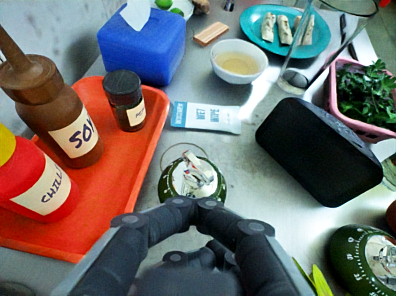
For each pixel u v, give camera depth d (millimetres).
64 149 227
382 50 1796
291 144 288
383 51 1790
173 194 234
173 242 242
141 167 257
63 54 347
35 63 173
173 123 321
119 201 256
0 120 269
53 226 234
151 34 325
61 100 190
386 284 208
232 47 401
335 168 258
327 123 253
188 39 448
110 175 271
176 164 252
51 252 202
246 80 353
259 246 83
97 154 269
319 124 257
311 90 406
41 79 168
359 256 223
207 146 314
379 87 356
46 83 169
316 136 263
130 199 236
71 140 220
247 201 277
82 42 385
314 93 403
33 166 167
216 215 113
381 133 309
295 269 71
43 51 307
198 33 446
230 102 366
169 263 125
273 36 479
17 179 158
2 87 161
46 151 270
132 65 340
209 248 149
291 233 262
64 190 213
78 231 234
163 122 296
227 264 131
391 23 2082
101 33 314
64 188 213
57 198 206
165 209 113
